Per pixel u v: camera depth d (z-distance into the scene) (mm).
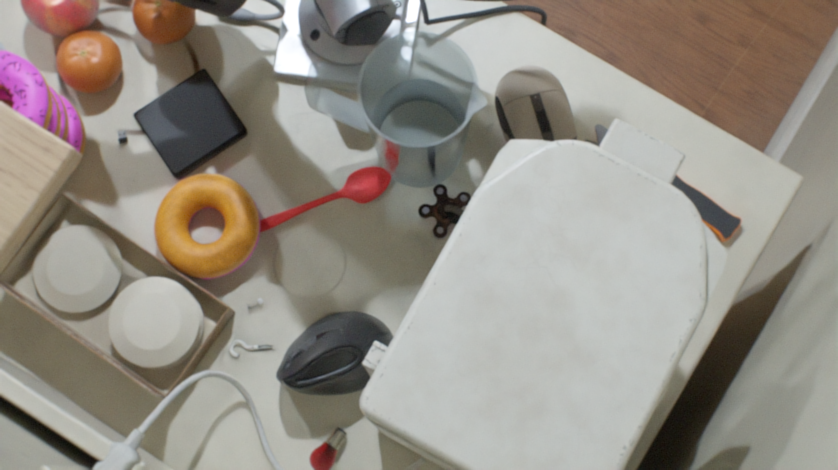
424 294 887
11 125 685
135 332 1164
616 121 914
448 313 884
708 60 2198
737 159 1233
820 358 976
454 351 878
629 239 894
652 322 881
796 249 1371
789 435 928
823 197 1402
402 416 869
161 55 1261
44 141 682
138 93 1253
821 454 820
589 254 892
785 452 910
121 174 1236
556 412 869
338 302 1207
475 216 898
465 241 895
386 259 1215
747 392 1169
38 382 1180
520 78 1183
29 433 1113
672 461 1336
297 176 1234
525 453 863
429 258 1215
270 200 1229
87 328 1202
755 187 1227
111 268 1199
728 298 1204
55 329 1204
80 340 1129
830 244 1205
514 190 902
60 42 1265
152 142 1233
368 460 1176
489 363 876
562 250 892
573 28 2213
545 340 879
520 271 890
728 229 1207
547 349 878
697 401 1408
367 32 1136
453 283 888
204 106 1241
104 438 1095
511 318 883
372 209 1226
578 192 901
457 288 888
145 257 1216
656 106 1245
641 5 2220
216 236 1222
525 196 901
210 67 1258
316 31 1238
